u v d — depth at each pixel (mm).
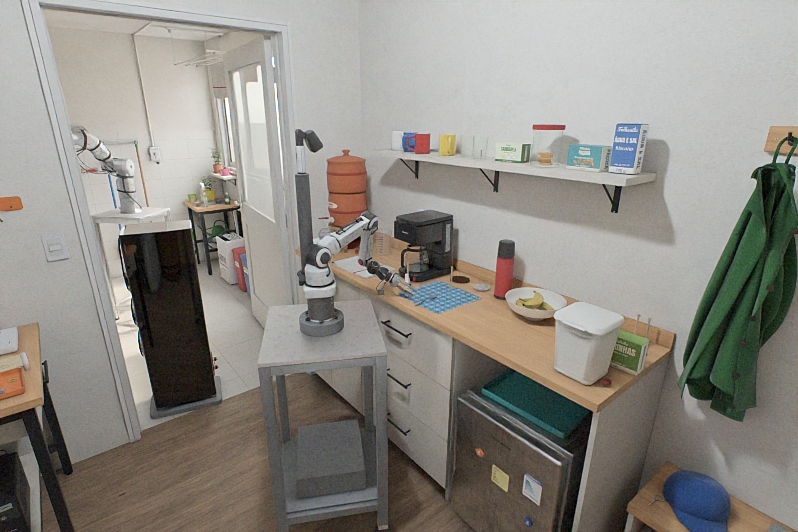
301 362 1481
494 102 1943
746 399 1305
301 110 2491
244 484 2106
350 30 2550
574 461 1461
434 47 2151
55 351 2051
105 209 4507
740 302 1248
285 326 1706
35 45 1728
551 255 1876
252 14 2201
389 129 2551
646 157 1504
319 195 2705
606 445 1395
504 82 1882
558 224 1820
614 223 1636
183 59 4591
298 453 1861
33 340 1799
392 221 2711
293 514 1708
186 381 2577
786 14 1164
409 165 2478
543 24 1693
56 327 2028
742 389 1283
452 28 2041
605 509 1569
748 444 1441
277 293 3114
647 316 1612
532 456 1491
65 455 2121
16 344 1722
